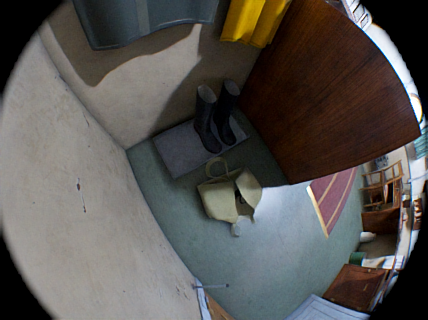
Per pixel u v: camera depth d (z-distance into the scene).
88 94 0.309
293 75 0.496
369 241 0.741
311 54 0.344
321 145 0.549
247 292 0.641
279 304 0.616
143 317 0.124
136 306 0.139
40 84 0.083
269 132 0.874
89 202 0.222
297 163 0.763
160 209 0.728
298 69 0.451
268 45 0.494
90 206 0.219
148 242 0.428
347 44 0.167
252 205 0.698
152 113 0.650
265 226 0.800
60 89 0.173
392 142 0.165
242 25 0.301
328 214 0.914
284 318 0.556
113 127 0.547
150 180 0.763
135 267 0.247
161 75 0.461
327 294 0.607
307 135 0.608
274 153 0.926
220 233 0.746
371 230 0.821
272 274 0.703
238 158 0.899
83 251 0.127
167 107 0.678
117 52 0.257
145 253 0.350
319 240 0.830
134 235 0.360
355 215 1.005
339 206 0.968
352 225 0.954
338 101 0.360
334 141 0.466
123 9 0.105
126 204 0.436
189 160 0.834
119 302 0.114
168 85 0.537
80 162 0.242
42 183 0.095
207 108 0.620
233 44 0.461
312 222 0.866
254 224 0.793
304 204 0.896
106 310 0.075
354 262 0.701
